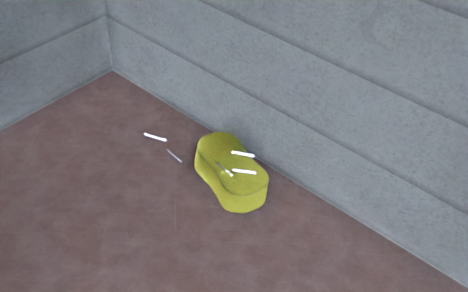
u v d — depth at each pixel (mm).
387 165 854
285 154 1012
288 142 987
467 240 827
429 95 733
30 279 837
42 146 1064
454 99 711
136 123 1137
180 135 1117
